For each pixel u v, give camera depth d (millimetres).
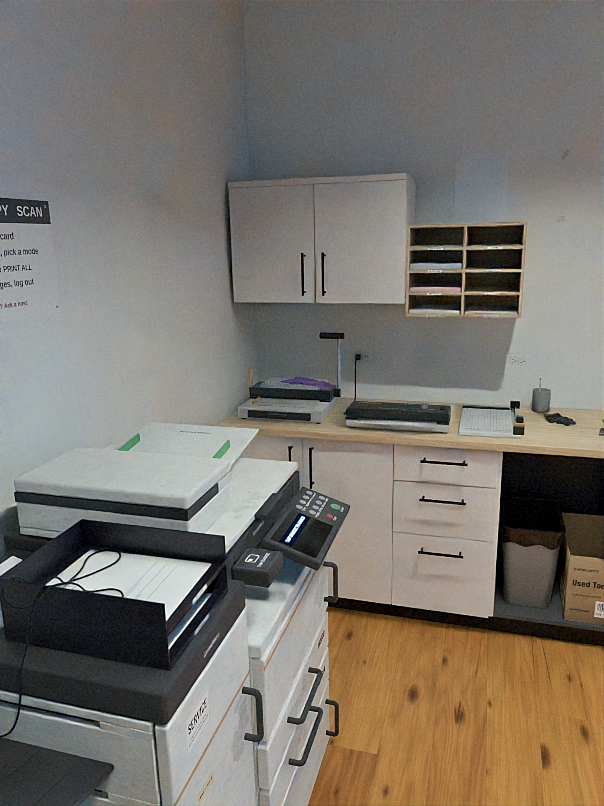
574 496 3050
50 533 1486
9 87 1579
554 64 2671
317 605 1863
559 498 3073
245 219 2865
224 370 2971
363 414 2719
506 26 2687
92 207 1931
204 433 1897
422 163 2913
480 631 2805
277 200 2802
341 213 2737
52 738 1117
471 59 2754
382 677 2526
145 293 2253
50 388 1785
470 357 3066
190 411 2647
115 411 2107
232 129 2922
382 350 3181
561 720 2282
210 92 2680
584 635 2697
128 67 2080
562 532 2627
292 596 1619
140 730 1054
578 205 2775
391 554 2783
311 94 2977
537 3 2635
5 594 1135
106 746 1084
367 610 2966
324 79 2945
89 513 1439
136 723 1050
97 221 1959
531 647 2688
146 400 2297
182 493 1372
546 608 2760
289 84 2994
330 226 2764
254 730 1460
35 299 1699
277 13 2932
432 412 2643
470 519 2641
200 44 2569
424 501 2630
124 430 2166
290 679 1621
